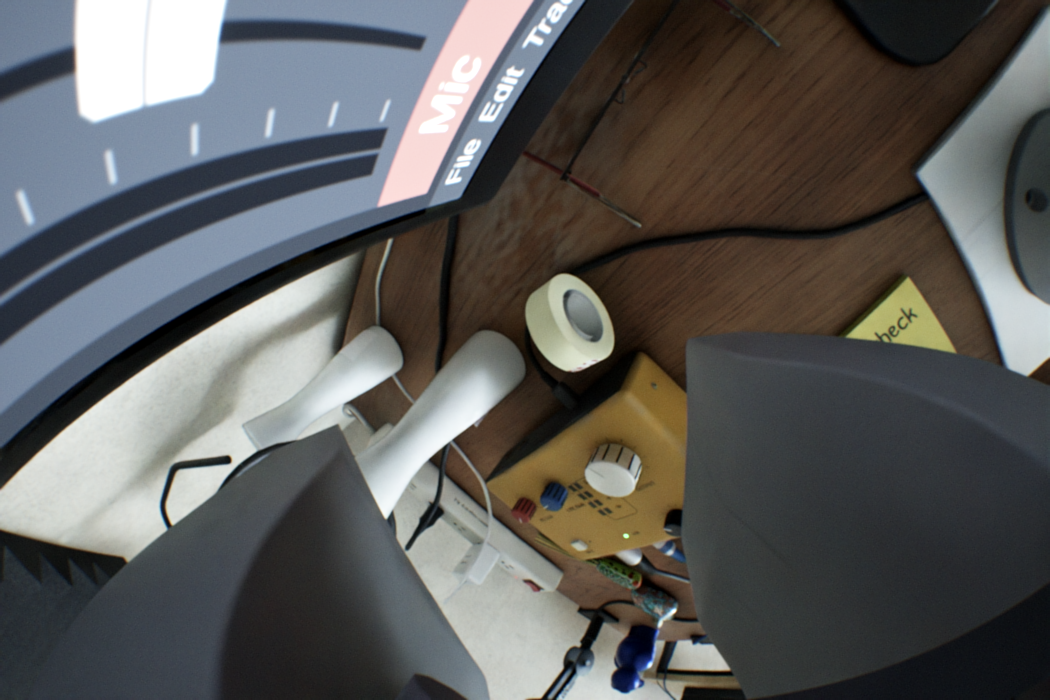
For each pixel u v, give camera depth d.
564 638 0.787
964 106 0.057
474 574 0.396
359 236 0.054
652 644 0.432
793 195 0.135
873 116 0.092
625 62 0.138
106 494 0.169
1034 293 0.059
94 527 0.162
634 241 0.192
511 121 0.062
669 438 0.189
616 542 0.268
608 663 0.792
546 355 0.195
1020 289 0.068
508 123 0.062
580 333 0.195
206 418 0.275
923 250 0.107
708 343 0.056
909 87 0.072
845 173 0.115
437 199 0.065
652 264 0.194
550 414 0.300
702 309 0.193
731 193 0.152
